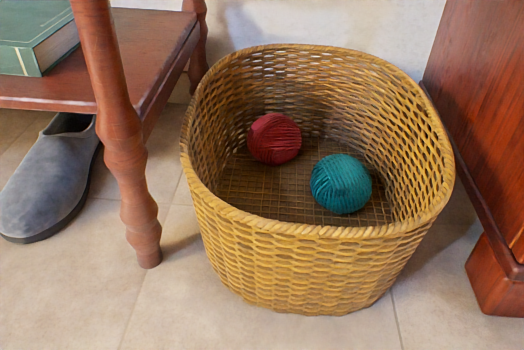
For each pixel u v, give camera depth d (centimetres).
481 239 47.3
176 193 60.4
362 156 69.0
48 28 46.1
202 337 43.2
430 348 43.2
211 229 39.8
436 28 69.0
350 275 38.8
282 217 57.1
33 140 69.3
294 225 33.9
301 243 35.0
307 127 72.8
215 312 45.5
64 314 44.6
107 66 32.9
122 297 46.5
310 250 35.8
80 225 54.8
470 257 49.6
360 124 67.6
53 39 46.0
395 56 72.6
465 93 55.0
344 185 52.5
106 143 37.1
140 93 42.3
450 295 48.5
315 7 68.1
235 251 39.5
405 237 36.6
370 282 41.1
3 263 49.5
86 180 59.3
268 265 38.5
